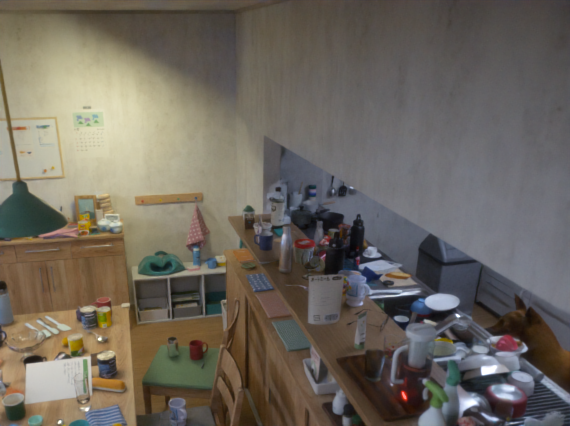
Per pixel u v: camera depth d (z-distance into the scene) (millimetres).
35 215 2331
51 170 4319
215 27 4157
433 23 1631
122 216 4588
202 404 3641
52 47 3990
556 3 1179
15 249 4109
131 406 2461
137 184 4508
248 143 4107
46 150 4253
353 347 2168
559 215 1224
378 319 2384
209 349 3439
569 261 1208
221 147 4527
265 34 3394
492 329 2869
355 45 2163
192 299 4849
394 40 1864
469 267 4304
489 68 1407
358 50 2141
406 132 1841
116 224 4191
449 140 1606
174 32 4114
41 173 4313
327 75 2473
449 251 4244
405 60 1805
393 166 1950
